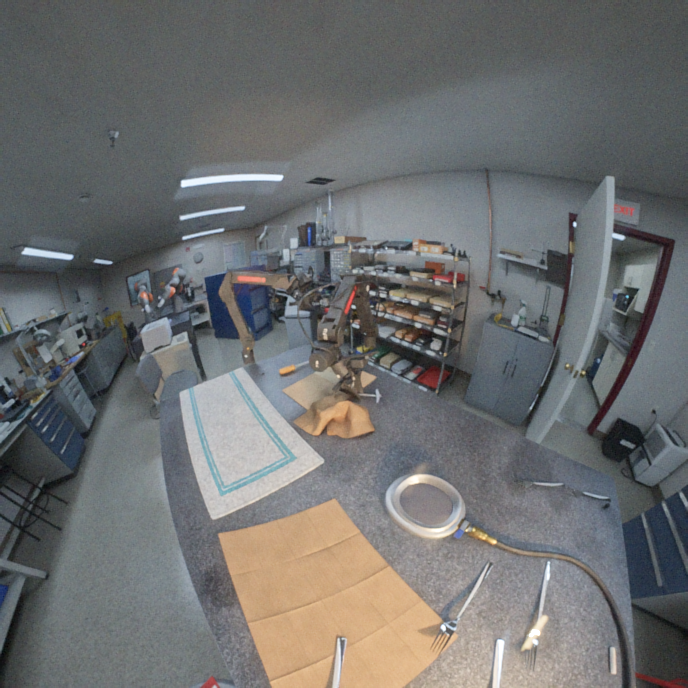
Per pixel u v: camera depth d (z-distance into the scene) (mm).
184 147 656
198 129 543
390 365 2377
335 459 502
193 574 149
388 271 1988
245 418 623
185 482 359
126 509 610
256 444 529
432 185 1793
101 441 1046
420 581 186
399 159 1497
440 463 459
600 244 409
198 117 439
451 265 2085
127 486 790
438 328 1755
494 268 1708
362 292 806
